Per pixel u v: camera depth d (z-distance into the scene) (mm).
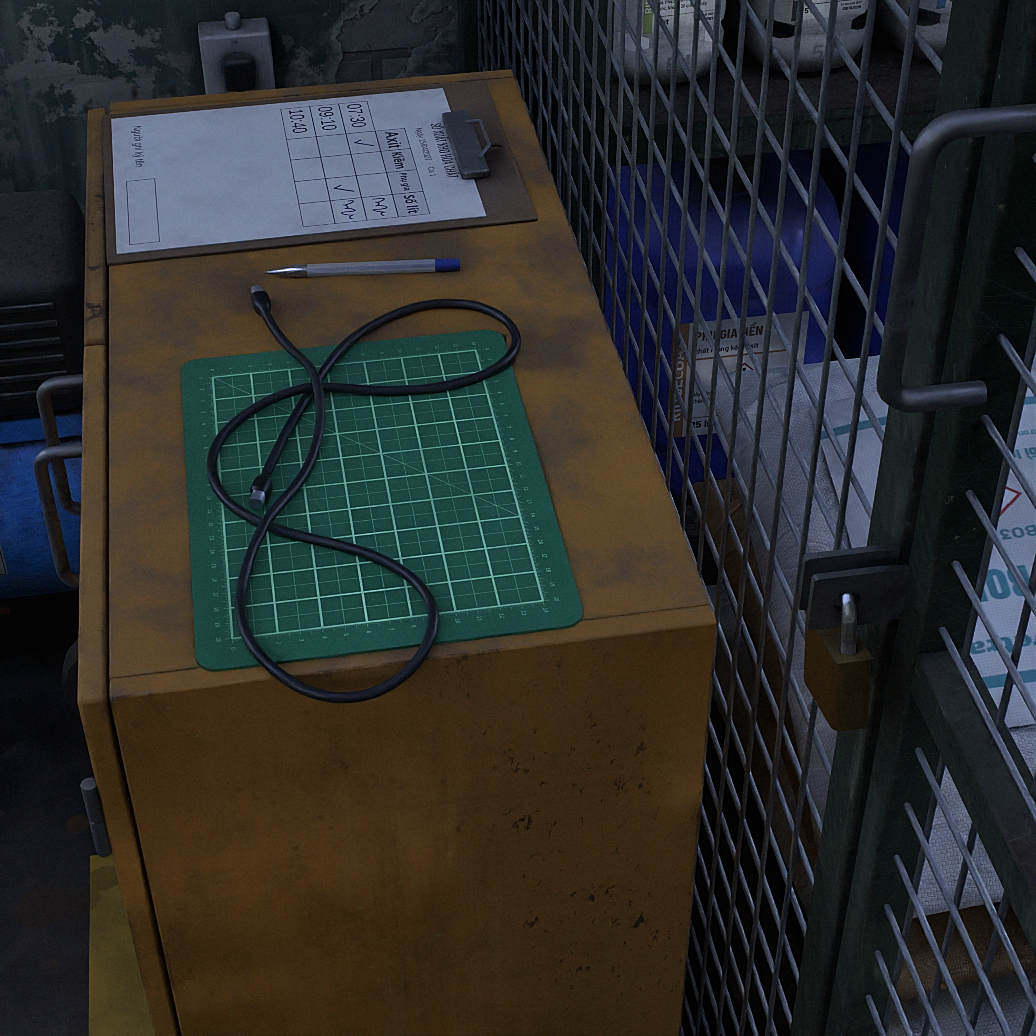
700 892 1830
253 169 1427
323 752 1049
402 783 1078
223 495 1112
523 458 1149
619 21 1867
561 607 1044
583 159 1621
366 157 1440
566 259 1331
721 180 2027
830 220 2052
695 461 2209
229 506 1106
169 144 1458
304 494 1123
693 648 1047
